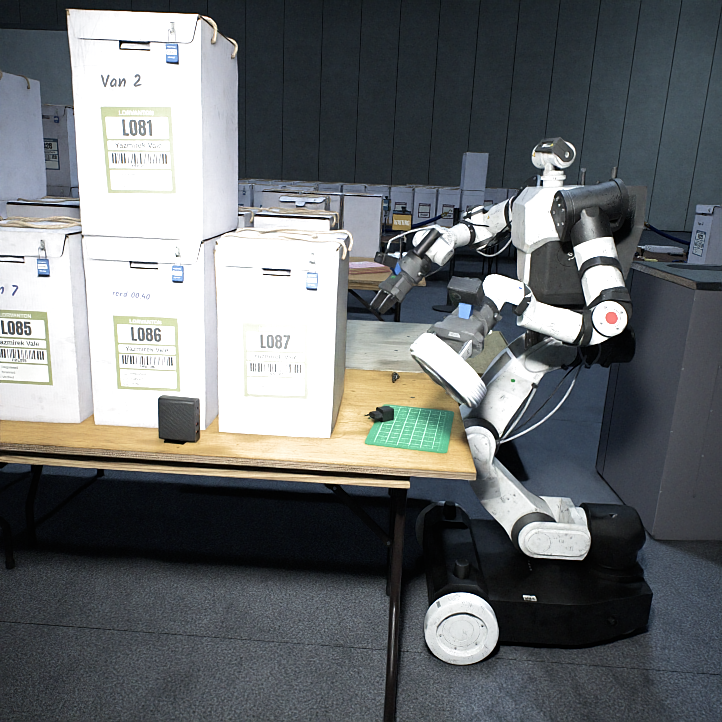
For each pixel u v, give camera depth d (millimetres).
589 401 4127
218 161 1459
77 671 1760
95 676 1745
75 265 1433
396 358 2157
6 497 2640
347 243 1602
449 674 1810
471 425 1885
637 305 2745
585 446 3419
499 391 1881
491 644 1820
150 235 1378
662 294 2533
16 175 2380
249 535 2448
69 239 1397
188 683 1736
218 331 1435
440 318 6336
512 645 1934
